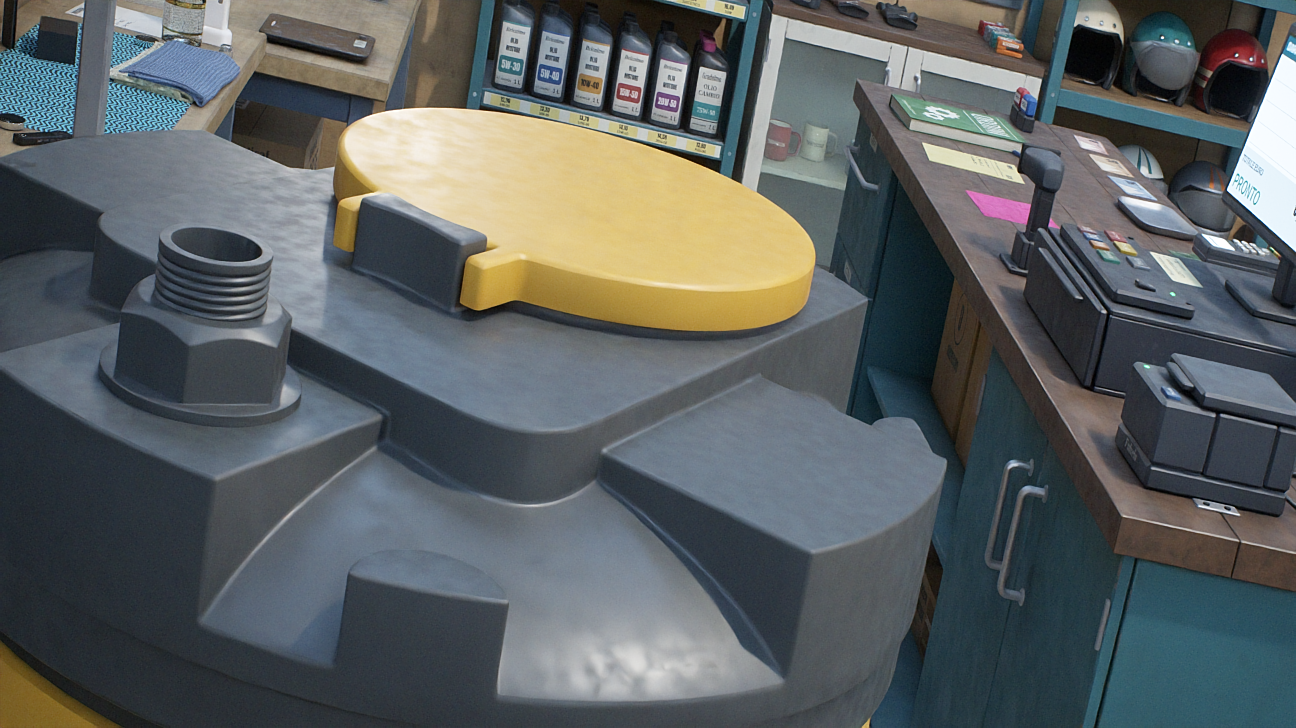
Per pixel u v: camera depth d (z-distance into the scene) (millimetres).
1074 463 2747
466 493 1552
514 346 1700
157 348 1483
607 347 1753
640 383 1690
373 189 1843
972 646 3182
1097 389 2970
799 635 1551
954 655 3278
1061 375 3010
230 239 1554
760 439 1720
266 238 1802
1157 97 6191
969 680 3171
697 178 2149
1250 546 2550
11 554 1502
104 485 1439
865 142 4677
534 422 1556
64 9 3819
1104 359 2958
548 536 1540
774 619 1555
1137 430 2688
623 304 1779
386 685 1424
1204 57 6200
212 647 1432
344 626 1412
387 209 1760
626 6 6288
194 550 1419
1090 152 4651
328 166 6379
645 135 5982
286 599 1443
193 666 1448
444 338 1677
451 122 2117
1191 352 2961
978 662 3135
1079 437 2767
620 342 1773
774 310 1881
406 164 1931
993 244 3643
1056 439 2842
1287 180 3075
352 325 1654
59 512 1465
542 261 1766
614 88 5975
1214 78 6171
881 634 1666
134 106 3339
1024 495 2910
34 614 1505
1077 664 2674
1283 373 2977
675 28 6313
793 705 1574
